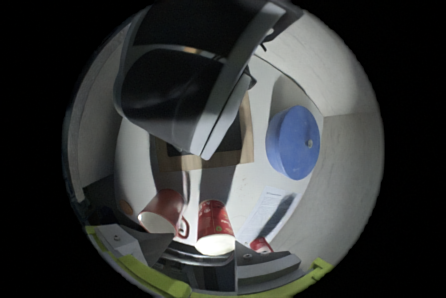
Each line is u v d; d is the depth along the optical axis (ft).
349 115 0.474
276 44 0.462
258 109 0.724
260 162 0.767
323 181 0.776
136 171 0.608
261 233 0.880
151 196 0.646
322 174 0.827
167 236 0.235
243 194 0.771
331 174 0.689
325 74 0.404
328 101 0.670
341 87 0.341
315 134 0.636
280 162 0.595
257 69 0.691
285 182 0.841
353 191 0.289
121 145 0.562
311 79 0.605
